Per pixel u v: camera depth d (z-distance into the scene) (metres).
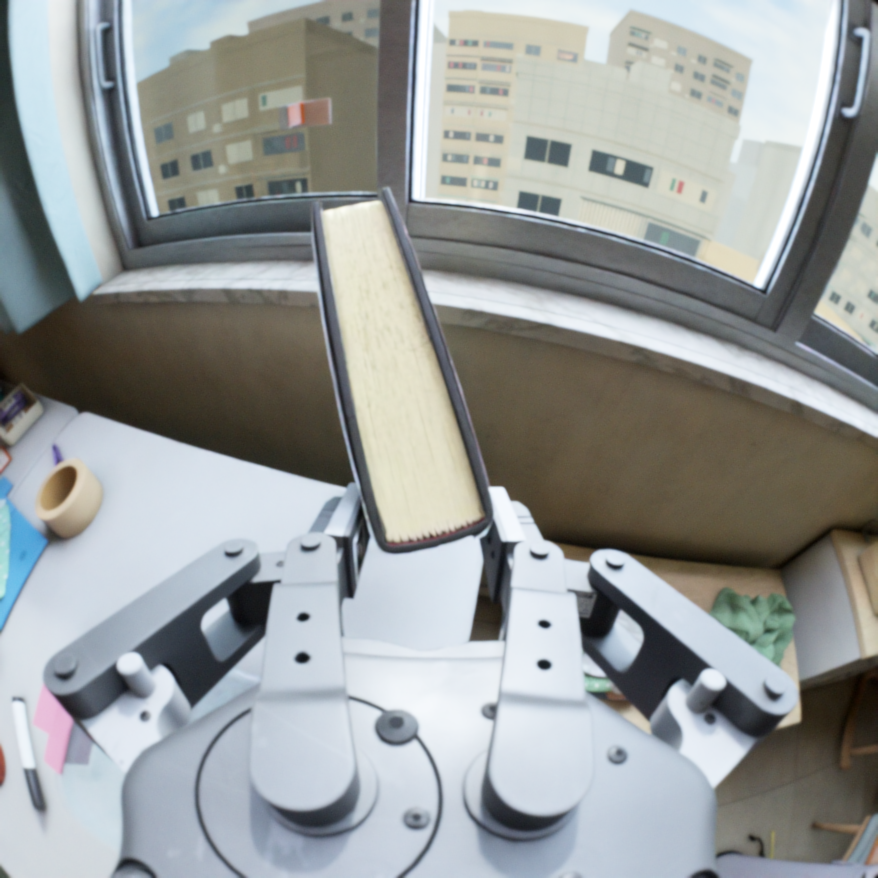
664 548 0.685
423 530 0.103
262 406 0.629
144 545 0.332
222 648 0.067
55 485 0.330
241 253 0.477
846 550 0.445
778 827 0.346
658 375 0.406
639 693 0.059
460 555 0.361
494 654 0.055
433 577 0.344
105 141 0.328
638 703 0.058
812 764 0.463
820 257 0.259
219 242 0.466
